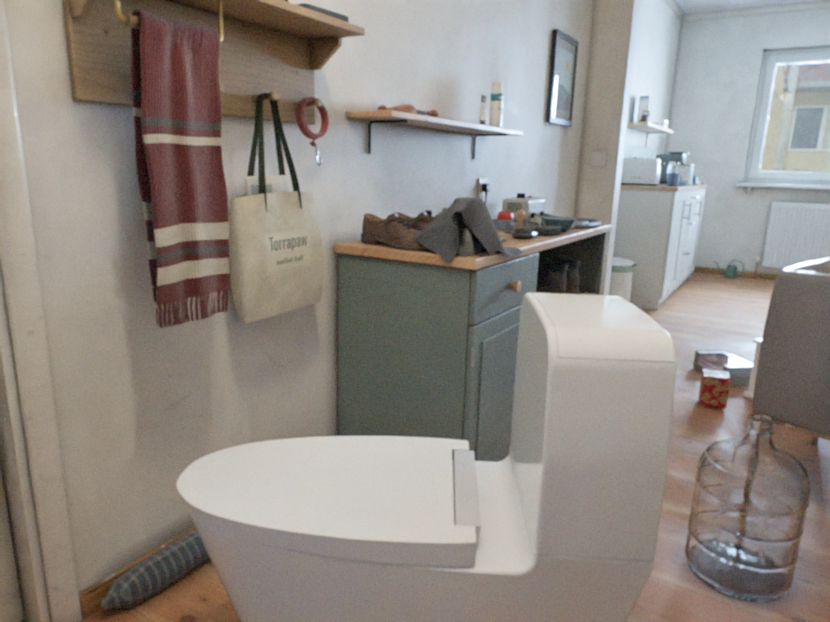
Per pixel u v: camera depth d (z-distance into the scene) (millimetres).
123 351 1301
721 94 5705
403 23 1985
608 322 886
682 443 2225
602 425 832
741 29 5524
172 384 1422
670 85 5808
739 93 5627
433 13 2128
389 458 1143
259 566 954
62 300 1173
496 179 2778
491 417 1827
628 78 3585
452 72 2299
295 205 1552
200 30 1181
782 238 5581
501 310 1779
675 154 4883
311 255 1607
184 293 1247
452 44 2269
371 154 1944
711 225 5964
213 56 1214
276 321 1688
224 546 971
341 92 1776
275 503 984
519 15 2725
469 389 1677
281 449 1171
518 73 2809
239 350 1586
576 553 877
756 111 5669
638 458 837
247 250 1428
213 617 1316
